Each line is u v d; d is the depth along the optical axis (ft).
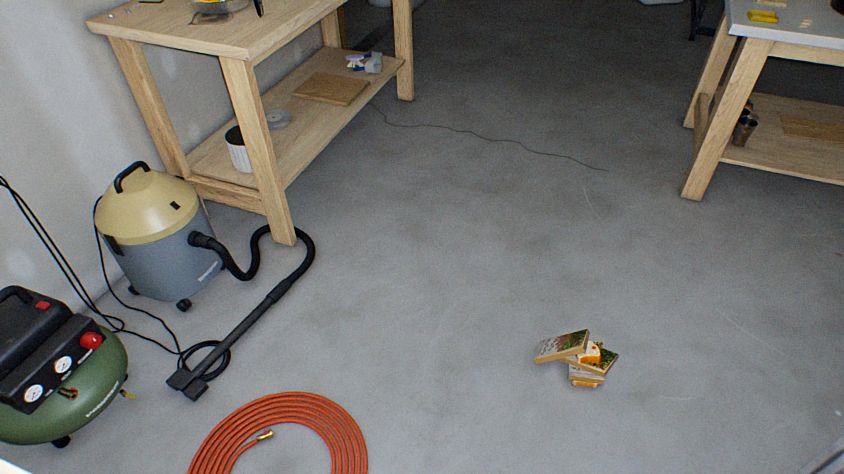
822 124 7.706
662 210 7.391
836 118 7.881
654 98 9.791
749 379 5.403
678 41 11.770
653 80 10.333
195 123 6.900
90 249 5.840
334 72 8.639
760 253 6.776
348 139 8.633
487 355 5.593
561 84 10.147
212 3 5.138
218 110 7.255
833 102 9.784
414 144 8.543
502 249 6.778
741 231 7.086
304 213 7.256
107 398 4.697
